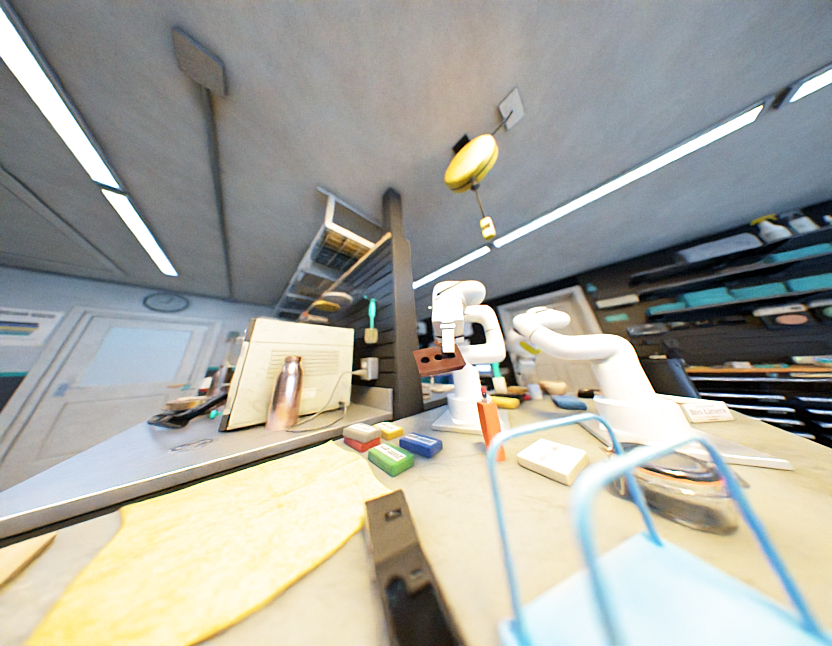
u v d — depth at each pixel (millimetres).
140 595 137
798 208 1352
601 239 1605
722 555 149
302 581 144
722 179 1095
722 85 707
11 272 1594
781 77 693
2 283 1554
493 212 1260
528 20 553
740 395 1145
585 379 2125
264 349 565
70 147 785
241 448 368
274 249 1538
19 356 1513
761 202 1281
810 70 679
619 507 200
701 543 159
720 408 441
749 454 269
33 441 1460
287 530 187
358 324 954
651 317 1754
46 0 491
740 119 794
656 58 635
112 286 1928
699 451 284
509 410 610
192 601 132
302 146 838
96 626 121
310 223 1282
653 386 629
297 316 2589
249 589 138
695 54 630
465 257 1746
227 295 2400
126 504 259
